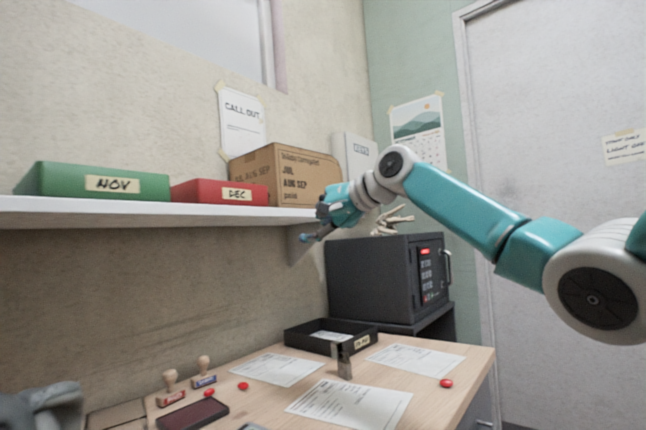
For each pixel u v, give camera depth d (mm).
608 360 1109
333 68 1396
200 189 575
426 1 1449
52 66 612
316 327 1087
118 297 674
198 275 824
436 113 1431
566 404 1187
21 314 550
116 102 700
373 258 1094
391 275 1053
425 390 629
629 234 239
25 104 575
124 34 723
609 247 249
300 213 772
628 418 1074
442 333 1348
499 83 1306
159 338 734
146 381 703
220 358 854
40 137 590
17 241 554
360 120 1545
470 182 1352
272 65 1182
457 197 390
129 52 729
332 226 542
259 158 813
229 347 878
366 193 507
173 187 623
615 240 257
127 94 720
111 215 473
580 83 1141
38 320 568
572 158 1162
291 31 1192
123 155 704
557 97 1185
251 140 992
